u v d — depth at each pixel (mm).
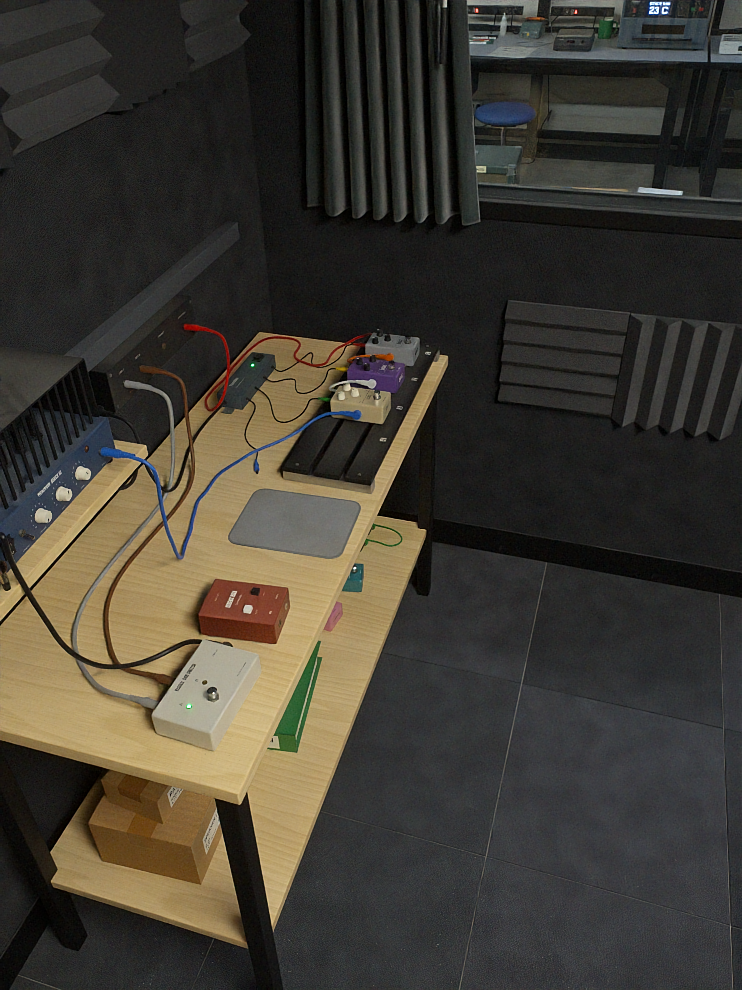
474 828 1918
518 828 1916
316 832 1920
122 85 1488
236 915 1519
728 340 2019
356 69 1861
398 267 2176
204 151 1868
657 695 2200
